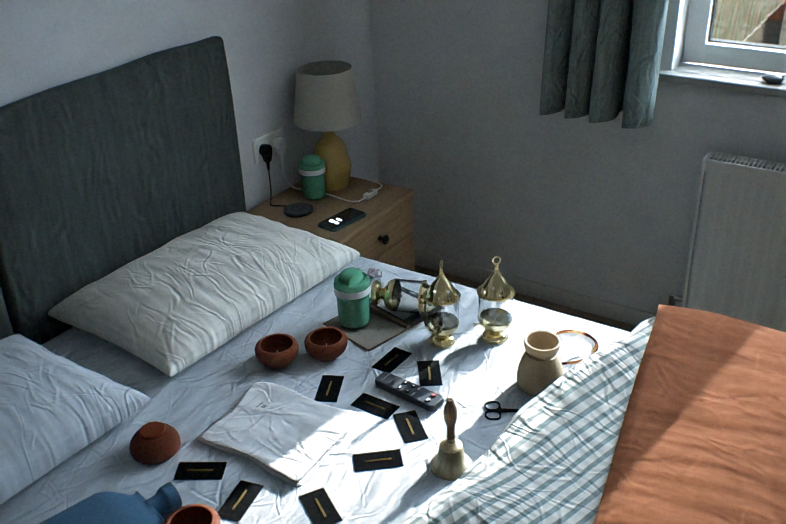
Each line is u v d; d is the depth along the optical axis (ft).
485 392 6.172
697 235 8.982
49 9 6.721
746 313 9.049
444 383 6.279
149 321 6.517
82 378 5.909
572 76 8.552
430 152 10.762
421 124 10.658
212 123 8.156
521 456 5.233
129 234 7.595
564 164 9.821
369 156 11.070
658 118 9.002
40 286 6.947
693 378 5.810
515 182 10.275
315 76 8.843
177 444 5.664
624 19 8.183
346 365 6.511
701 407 5.543
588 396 5.651
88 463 5.645
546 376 5.997
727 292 9.062
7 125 6.380
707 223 8.870
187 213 8.143
